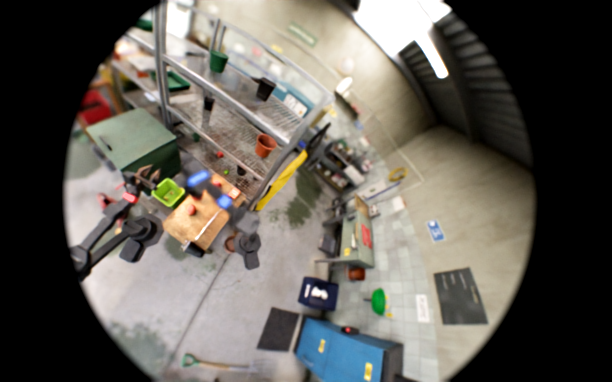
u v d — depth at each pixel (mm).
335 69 1724
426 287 777
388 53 1202
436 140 1524
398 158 2229
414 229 1256
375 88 1738
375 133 2353
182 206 623
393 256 1296
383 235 1619
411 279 948
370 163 2777
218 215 754
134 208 746
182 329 580
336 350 694
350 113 2249
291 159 2781
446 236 874
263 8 1076
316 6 977
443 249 839
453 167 1103
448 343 345
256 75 2118
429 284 770
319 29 1264
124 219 646
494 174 602
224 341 715
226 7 1031
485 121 626
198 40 1407
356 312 1164
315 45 1488
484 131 699
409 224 1356
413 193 1541
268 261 1448
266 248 1520
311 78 623
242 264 1247
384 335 757
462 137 1081
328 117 2462
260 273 1313
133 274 541
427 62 863
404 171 1879
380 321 891
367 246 1473
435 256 874
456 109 965
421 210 1299
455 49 429
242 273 1195
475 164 831
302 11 1073
